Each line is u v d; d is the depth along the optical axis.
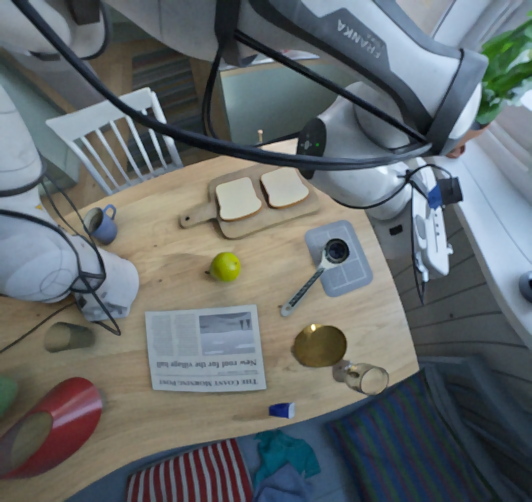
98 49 0.249
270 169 0.736
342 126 0.265
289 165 0.123
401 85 0.179
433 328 0.971
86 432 0.439
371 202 0.302
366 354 0.586
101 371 0.556
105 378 0.550
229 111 0.933
